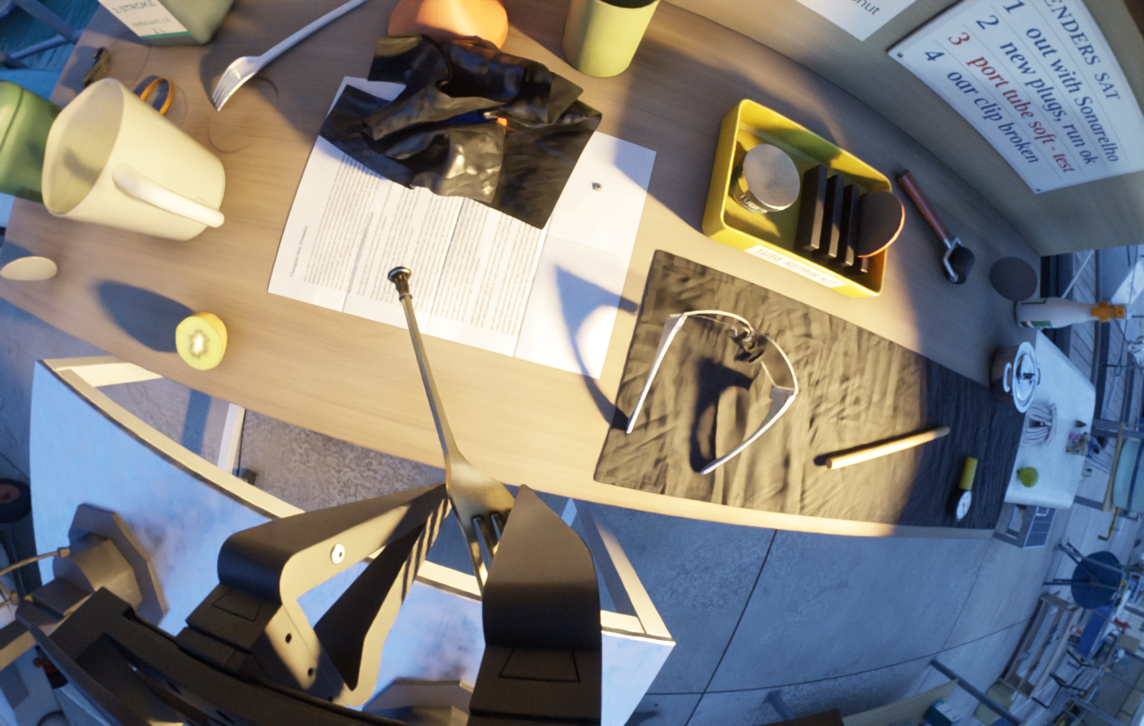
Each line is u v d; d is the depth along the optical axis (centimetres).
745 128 39.5
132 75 29.3
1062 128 24.2
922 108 37.7
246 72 31.2
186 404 108.7
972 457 47.7
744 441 38.8
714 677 139.4
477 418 37.6
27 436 93.3
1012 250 48.2
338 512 9.4
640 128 38.4
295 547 6.9
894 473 44.8
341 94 33.3
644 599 54.9
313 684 6.4
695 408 40.3
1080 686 161.9
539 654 5.6
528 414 38.2
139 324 32.1
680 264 39.5
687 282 39.6
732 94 39.6
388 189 35.5
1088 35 11.8
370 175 35.2
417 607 40.5
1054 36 15.4
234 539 6.7
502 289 37.4
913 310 44.3
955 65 27.9
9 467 89.9
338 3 33.3
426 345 36.7
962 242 45.7
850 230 38.6
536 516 10.0
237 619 5.5
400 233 35.9
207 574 36.7
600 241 38.3
